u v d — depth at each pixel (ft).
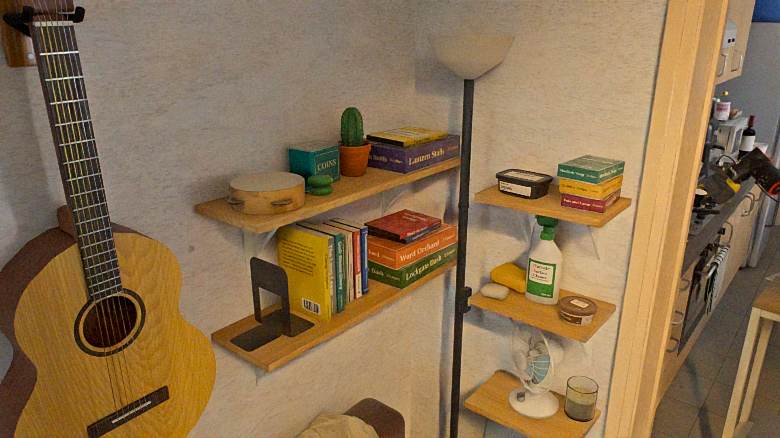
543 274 4.665
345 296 4.589
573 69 4.477
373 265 4.967
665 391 8.940
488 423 5.991
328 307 4.318
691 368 10.459
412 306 6.243
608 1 4.188
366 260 4.702
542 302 4.744
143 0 3.315
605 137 4.458
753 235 14.083
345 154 4.442
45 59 2.639
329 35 4.489
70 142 2.805
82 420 3.214
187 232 3.867
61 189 3.183
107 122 3.302
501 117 4.976
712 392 9.790
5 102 2.888
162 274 3.396
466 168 4.817
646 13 4.051
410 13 5.195
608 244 4.668
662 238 4.382
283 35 4.143
